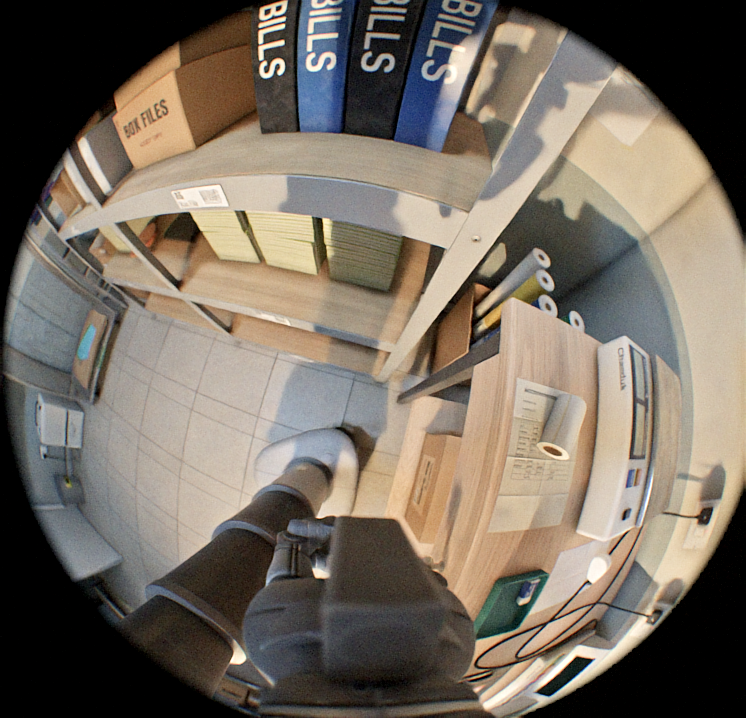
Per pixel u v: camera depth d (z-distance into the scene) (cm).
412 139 21.7
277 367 109.3
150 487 79.3
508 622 15.4
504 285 71.1
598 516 16.9
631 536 20.2
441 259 90.7
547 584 17.7
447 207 19.8
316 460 76.9
